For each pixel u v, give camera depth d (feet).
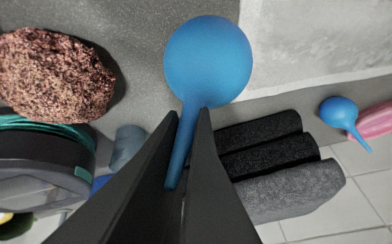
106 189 0.166
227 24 0.305
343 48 0.792
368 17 0.693
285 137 1.055
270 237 1.442
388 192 1.434
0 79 0.478
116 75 0.733
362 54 0.836
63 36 0.550
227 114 1.058
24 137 0.693
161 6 0.566
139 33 0.619
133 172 0.177
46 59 0.478
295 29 0.679
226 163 1.017
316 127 1.364
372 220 1.367
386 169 1.520
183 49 0.296
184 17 0.602
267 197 0.874
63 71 0.496
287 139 0.991
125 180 0.170
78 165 0.783
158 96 0.860
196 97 0.277
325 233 1.383
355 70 0.916
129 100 0.850
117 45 0.639
